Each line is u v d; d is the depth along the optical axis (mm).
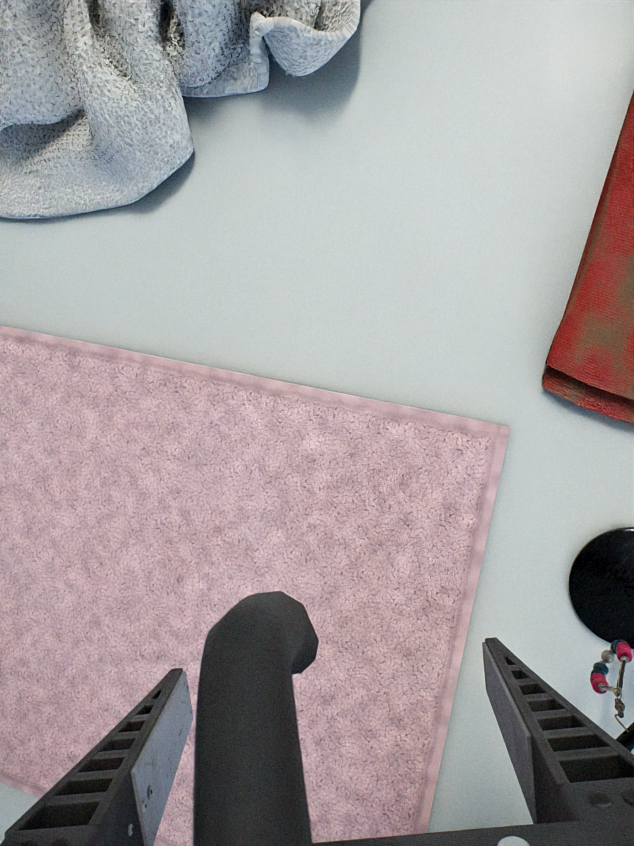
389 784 365
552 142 327
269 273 373
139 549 402
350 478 362
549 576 339
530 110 329
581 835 118
